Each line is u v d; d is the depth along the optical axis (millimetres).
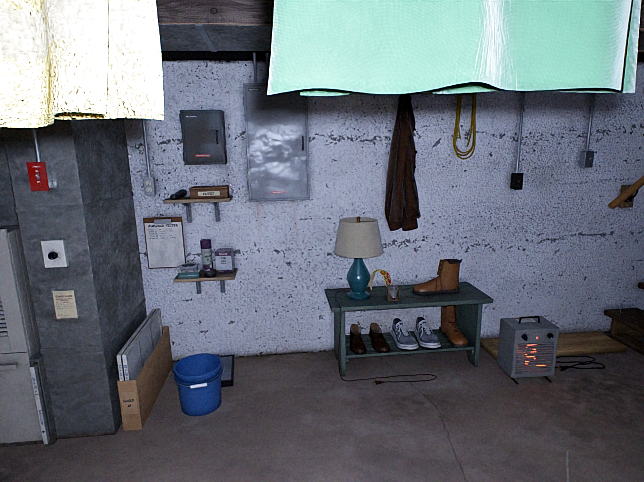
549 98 2643
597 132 2724
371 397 2309
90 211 1868
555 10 400
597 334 2945
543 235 2849
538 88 416
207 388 2150
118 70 385
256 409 2220
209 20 1724
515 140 2678
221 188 2387
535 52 410
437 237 2769
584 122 2703
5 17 362
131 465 1836
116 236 2157
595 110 2691
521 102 2604
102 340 1937
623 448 1882
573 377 2471
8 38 365
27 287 1885
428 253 2778
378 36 396
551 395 2296
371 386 2417
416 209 2556
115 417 2049
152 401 2259
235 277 2676
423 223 2736
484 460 1826
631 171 2805
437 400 2270
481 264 2838
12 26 367
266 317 2759
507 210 2776
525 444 1920
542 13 403
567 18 398
